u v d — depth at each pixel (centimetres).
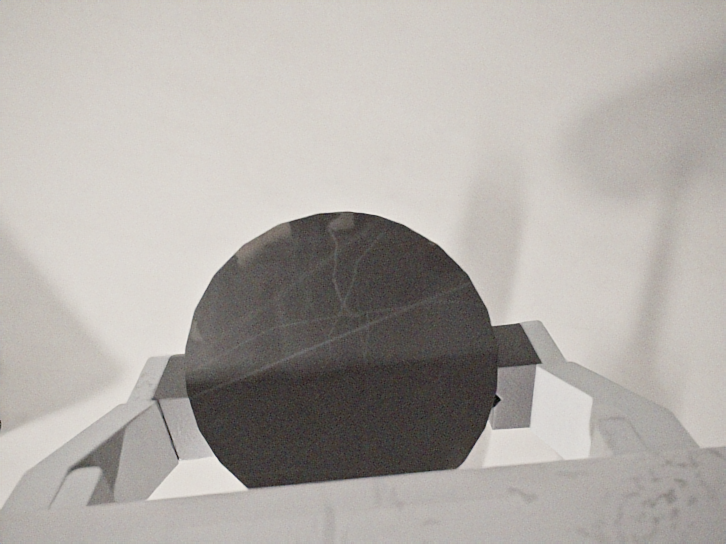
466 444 10.1
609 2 30.9
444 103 30.8
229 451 10.2
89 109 29.2
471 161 31.3
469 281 9.8
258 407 10.1
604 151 31.9
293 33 29.6
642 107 31.8
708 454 7.4
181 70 29.4
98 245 30.0
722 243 33.2
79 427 31.1
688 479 7.0
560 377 10.1
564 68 31.1
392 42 30.1
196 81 29.5
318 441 10.1
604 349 33.3
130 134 29.5
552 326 32.9
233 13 29.2
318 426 10.1
